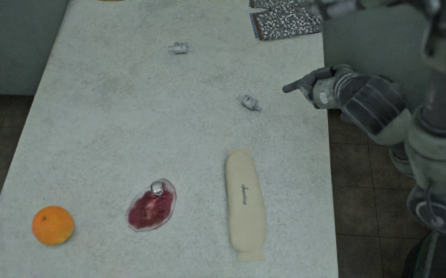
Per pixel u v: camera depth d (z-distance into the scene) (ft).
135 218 2.853
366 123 2.198
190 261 2.701
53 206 2.708
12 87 6.356
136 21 3.775
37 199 2.948
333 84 2.547
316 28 3.631
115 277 2.667
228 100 3.319
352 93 2.390
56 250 2.764
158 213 2.868
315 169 2.997
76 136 3.194
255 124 3.200
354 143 5.913
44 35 5.334
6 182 3.020
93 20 3.796
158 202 2.904
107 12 3.841
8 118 6.299
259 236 2.652
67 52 3.615
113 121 3.252
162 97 3.352
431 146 1.785
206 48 3.595
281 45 3.585
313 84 2.860
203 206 2.883
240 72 3.455
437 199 1.966
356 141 5.928
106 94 3.382
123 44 3.643
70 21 3.798
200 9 3.827
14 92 6.466
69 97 3.378
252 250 2.647
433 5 1.307
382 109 2.177
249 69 3.467
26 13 5.027
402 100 2.167
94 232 2.817
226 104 3.301
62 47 3.645
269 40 3.617
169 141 3.148
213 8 3.828
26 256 2.750
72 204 2.921
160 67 3.506
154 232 2.803
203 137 3.157
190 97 3.345
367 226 5.318
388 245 5.192
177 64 3.517
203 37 3.658
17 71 6.010
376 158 5.787
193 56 3.555
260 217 2.697
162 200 2.911
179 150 3.107
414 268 4.508
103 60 3.560
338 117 6.135
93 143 3.159
